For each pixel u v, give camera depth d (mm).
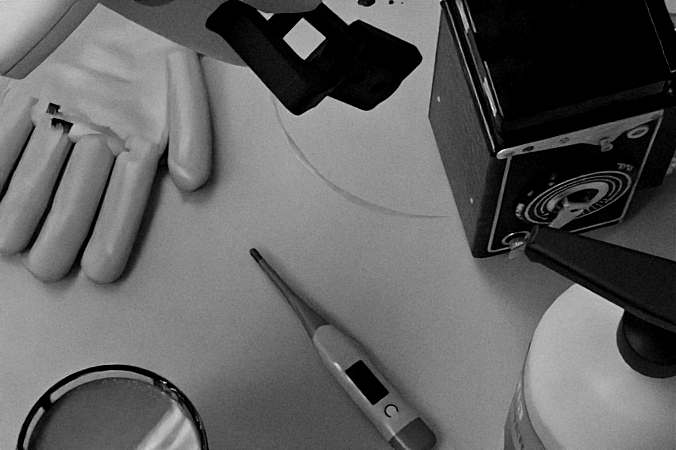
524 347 903
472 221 886
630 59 785
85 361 912
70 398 791
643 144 833
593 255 688
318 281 919
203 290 921
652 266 685
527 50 788
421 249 922
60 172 934
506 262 918
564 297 772
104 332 916
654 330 843
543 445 779
